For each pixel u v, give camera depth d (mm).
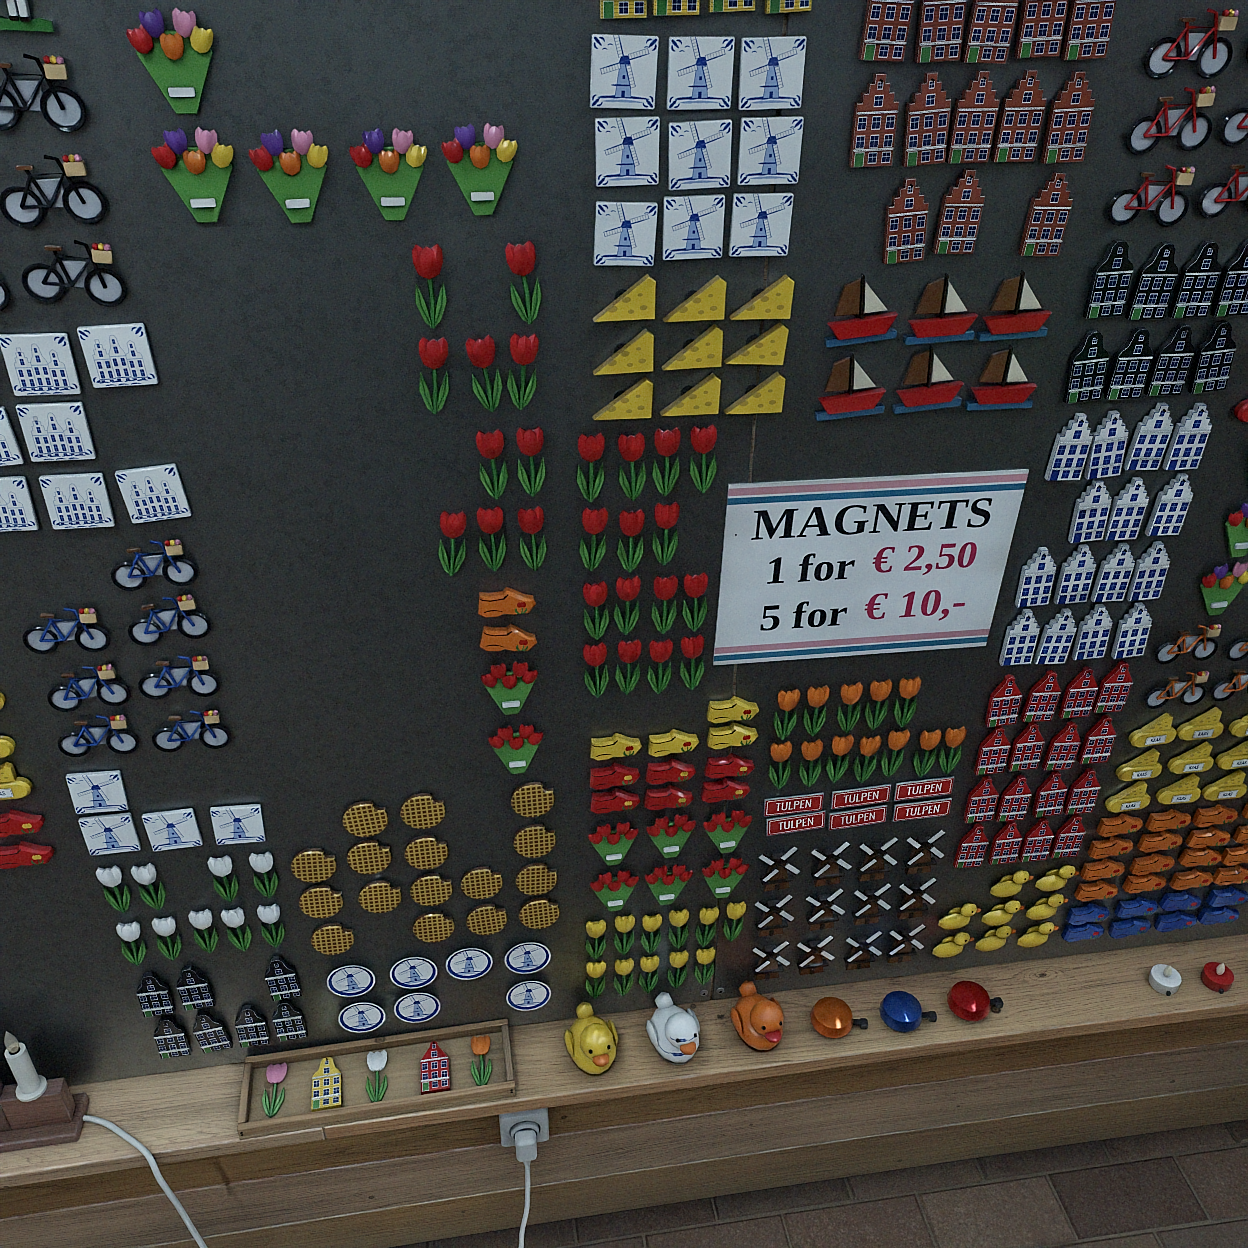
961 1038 1491
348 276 943
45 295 911
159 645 1105
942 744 1340
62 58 823
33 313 921
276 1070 1424
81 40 826
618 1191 1732
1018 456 1139
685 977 1488
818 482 1116
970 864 1449
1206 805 1471
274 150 873
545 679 1199
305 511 1052
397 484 1051
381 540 1080
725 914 1443
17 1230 1550
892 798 1376
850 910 1476
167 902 1286
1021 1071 1724
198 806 1219
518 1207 1713
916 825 1408
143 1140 1369
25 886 1241
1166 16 933
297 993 1386
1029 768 1371
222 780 1205
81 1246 1593
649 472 1085
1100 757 1379
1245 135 993
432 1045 1458
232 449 1008
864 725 1304
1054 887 1490
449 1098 1396
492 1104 1410
